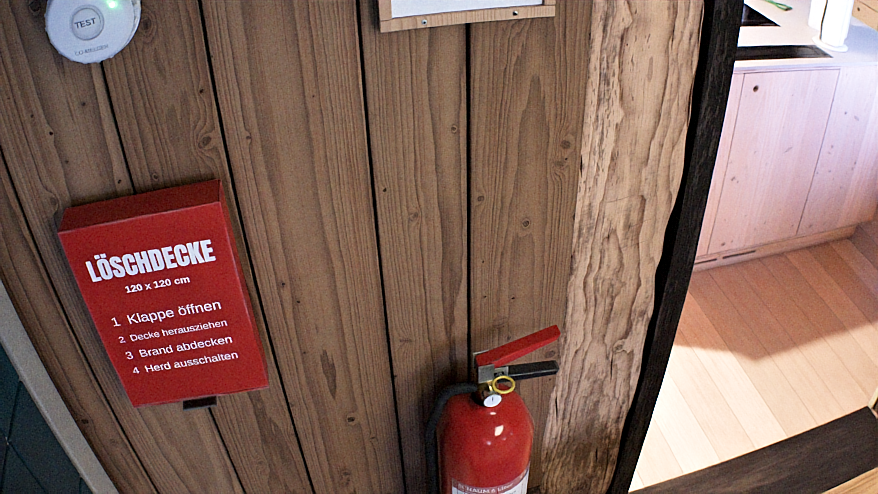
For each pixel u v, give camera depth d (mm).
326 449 1162
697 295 2651
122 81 708
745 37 2355
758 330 2490
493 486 1044
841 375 2288
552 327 976
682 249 1076
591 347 1168
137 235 755
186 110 752
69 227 730
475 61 809
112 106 734
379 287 977
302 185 852
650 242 1057
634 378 1255
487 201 934
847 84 2315
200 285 818
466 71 830
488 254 989
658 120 927
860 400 2189
